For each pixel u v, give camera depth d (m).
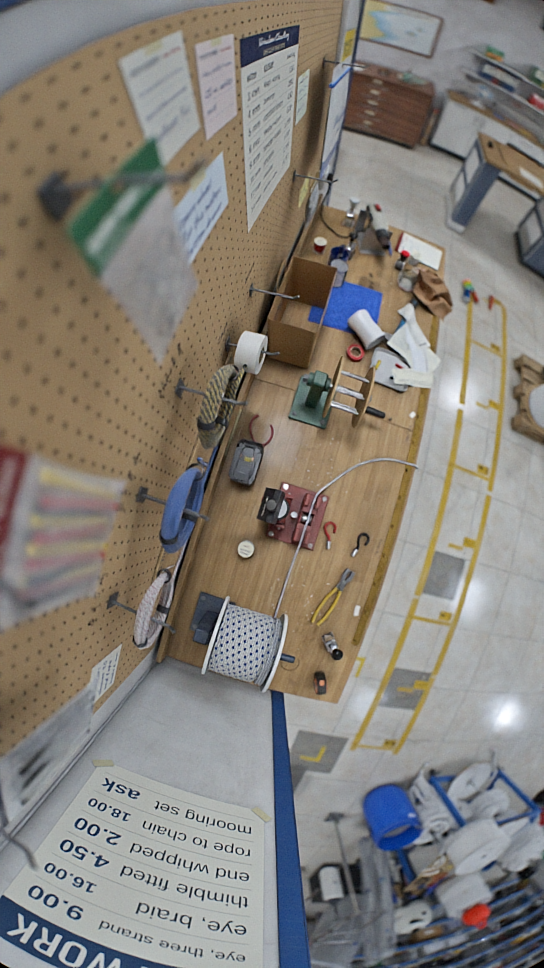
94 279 0.229
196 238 0.368
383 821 1.366
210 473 1.094
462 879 0.824
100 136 0.136
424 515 1.968
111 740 0.567
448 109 1.734
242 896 0.241
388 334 1.123
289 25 0.175
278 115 0.377
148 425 0.457
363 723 1.817
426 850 1.612
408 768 1.763
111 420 0.351
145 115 0.156
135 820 0.361
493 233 2.261
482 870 0.915
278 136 0.433
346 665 1.035
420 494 1.982
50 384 0.230
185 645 1.040
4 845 0.160
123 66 0.093
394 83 1.533
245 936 0.148
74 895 0.139
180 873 0.266
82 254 0.141
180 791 0.483
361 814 1.709
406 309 1.152
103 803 0.371
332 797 1.738
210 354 0.623
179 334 0.449
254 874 0.299
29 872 0.139
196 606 1.049
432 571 1.931
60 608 0.331
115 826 0.327
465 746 1.774
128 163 0.129
